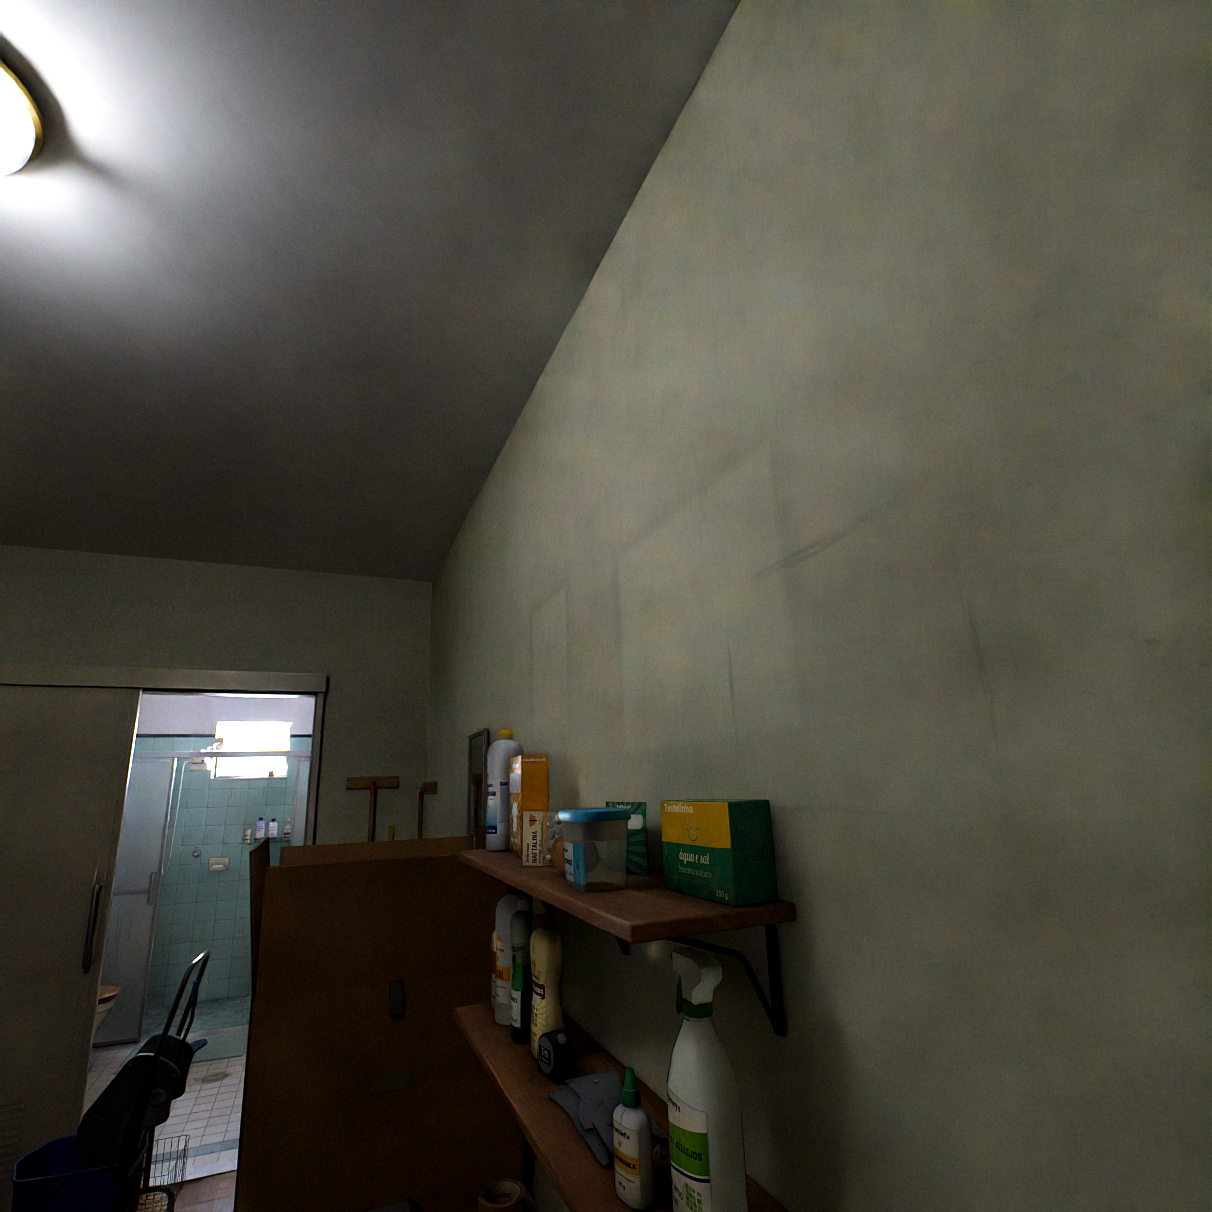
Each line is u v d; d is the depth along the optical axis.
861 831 0.665
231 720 5.760
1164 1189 0.405
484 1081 1.493
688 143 1.142
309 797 3.287
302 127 1.182
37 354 1.754
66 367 1.812
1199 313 0.425
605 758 1.285
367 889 1.478
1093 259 0.491
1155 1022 0.418
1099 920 0.455
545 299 1.633
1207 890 0.399
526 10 1.013
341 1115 1.370
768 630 0.833
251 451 2.301
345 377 1.911
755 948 0.809
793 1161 0.717
